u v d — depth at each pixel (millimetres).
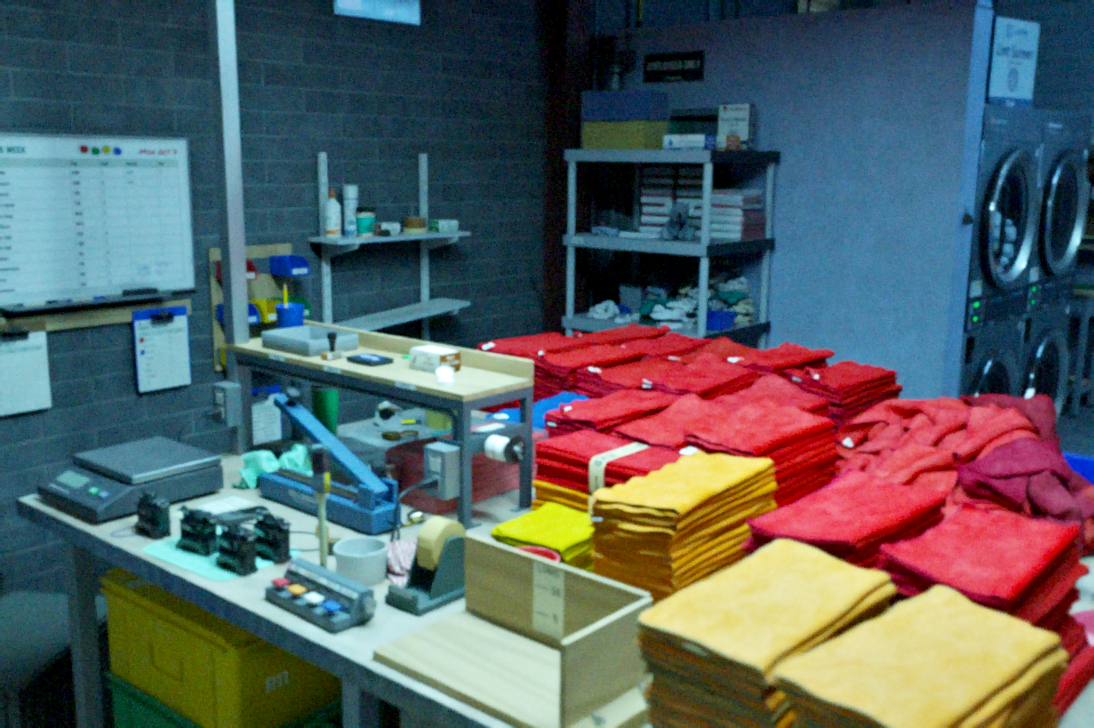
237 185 2974
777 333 5612
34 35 3769
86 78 3923
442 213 5341
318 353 2876
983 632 1457
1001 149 5237
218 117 2927
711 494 2051
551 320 6071
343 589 2027
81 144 3924
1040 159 5703
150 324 4204
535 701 1702
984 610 1520
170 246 4240
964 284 5146
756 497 2204
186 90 4222
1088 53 7599
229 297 3018
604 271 6313
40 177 3831
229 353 3059
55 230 3895
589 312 5849
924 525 1966
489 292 5674
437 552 2098
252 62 4426
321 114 4719
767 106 5468
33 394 3900
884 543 1861
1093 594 2156
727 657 1362
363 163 4925
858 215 5231
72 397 4043
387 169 5037
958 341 5191
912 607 1515
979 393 5354
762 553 1687
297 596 2067
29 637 3058
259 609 2076
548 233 5949
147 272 4182
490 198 5584
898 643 1408
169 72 4159
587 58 5788
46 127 3840
